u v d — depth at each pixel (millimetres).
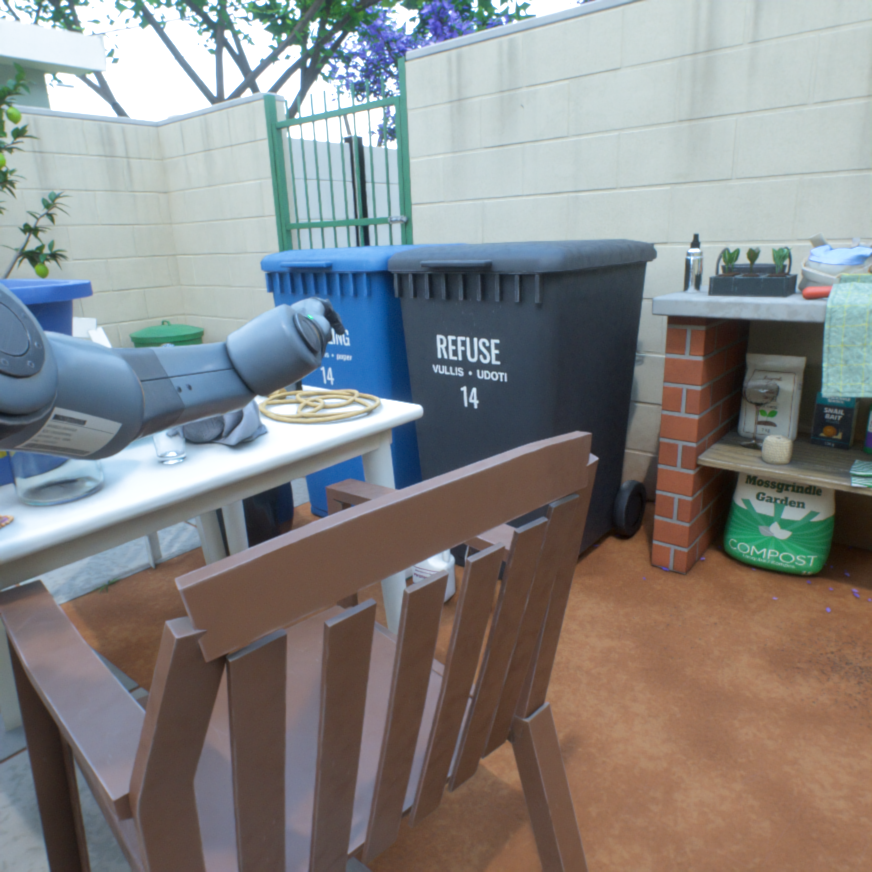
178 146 3994
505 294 1705
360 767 790
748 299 1676
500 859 1126
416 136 2859
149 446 1072
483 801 1243
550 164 2496
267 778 505
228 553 2190
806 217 2010
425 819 1209
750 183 2085
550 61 2396
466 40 2589
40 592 773
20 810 1254
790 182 2014
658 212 2286
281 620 428
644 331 2427
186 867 497
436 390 1960
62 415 365
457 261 1708
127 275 4091
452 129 2735
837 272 1653
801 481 1758
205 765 791
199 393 534
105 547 872
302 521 2523
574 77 2358
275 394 1346
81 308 3913
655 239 2316
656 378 2441
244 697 444
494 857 1130
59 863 934
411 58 2774
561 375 1746
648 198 2296
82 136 3765
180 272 4328
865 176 1891
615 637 1731
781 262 1756
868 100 1845
